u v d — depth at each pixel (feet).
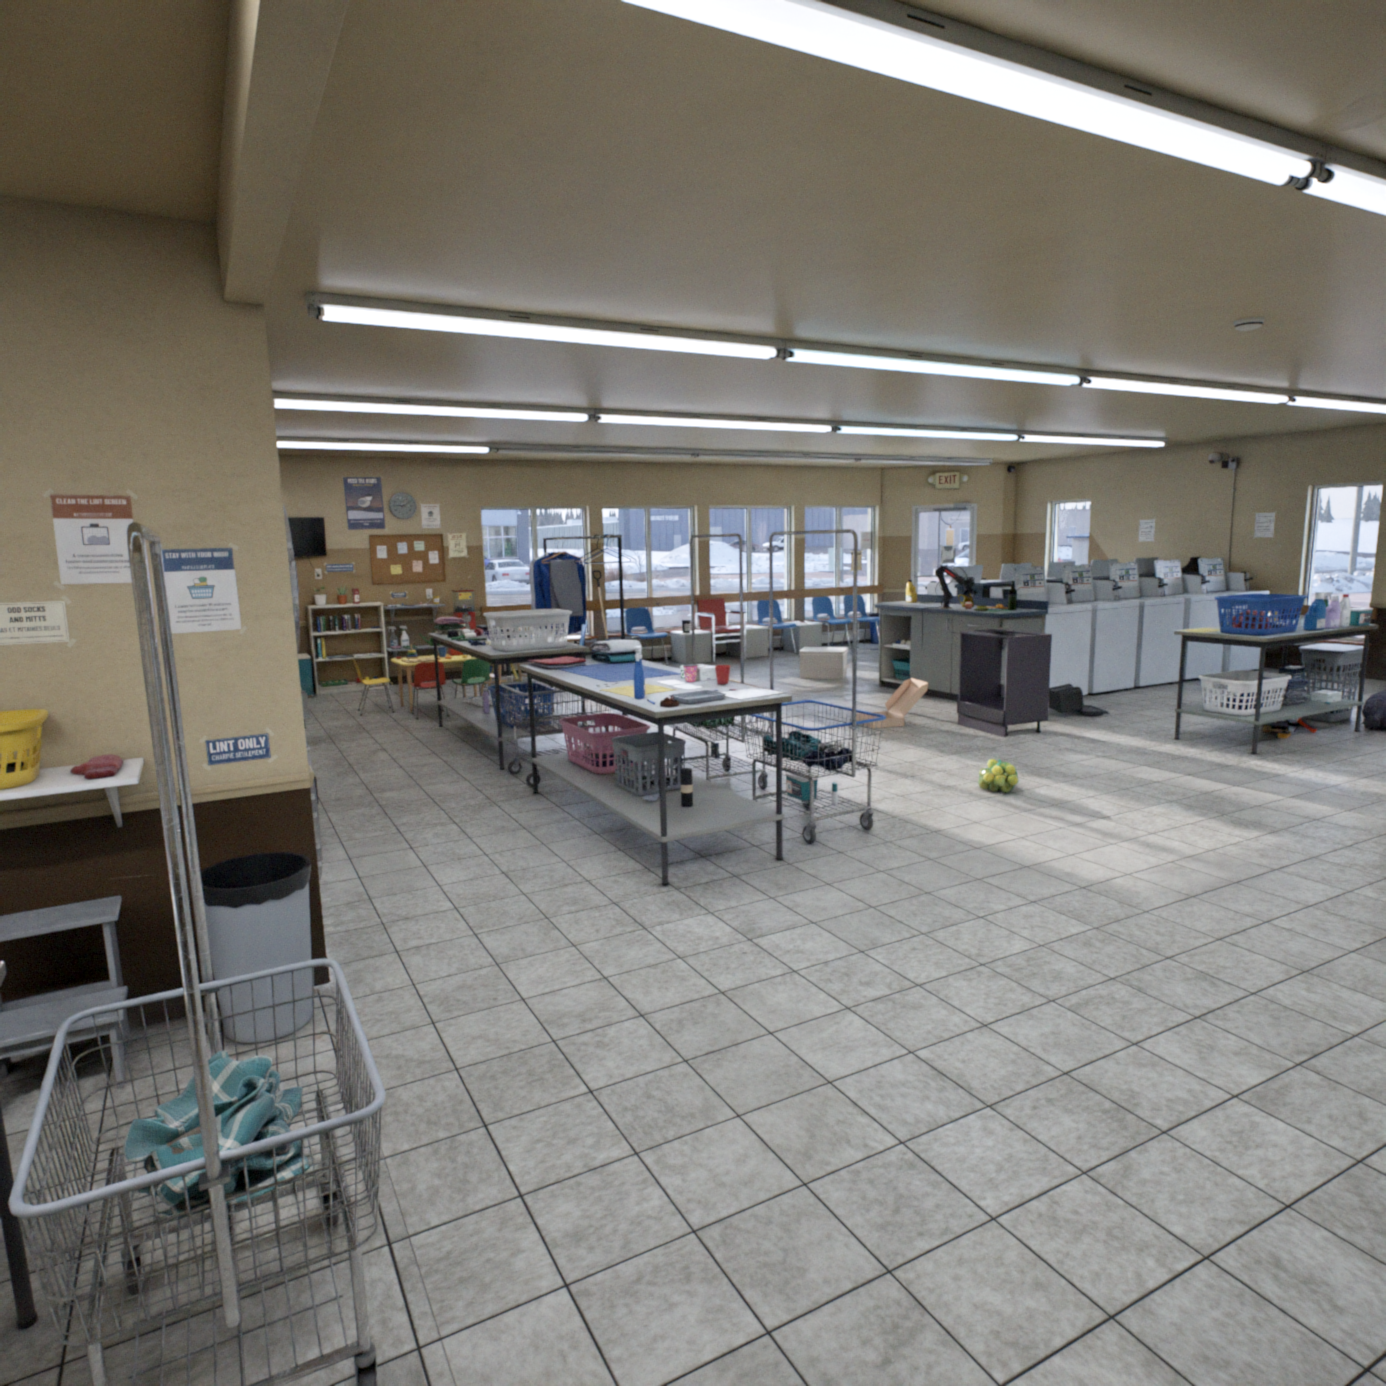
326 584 34.319
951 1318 6.258
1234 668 33.683
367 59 6.503
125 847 10.074
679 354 16.980
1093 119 7.174
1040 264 11.828
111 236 9.254
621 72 6.764
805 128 7.756
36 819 9.615
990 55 6.359
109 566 9.637
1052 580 32.389
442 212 9.507
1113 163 8.641
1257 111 7.633
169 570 9.902
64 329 9.178
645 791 16.425
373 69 6.641
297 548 33.428
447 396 21.105
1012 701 24.061
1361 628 22.979
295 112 5.614
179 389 9.716
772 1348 6.058
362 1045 5.872
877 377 19.903
